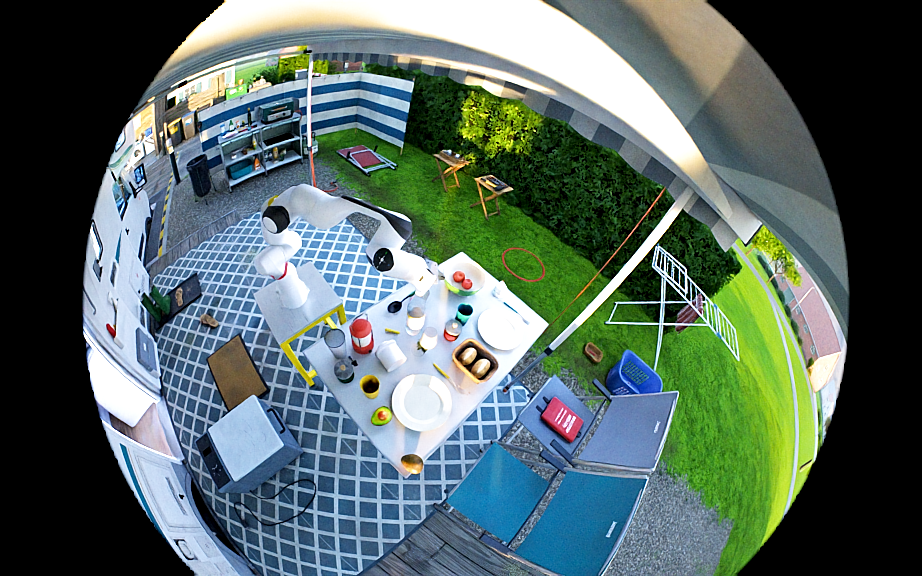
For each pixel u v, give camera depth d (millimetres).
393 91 3177
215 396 1230
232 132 2026
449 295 1426
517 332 1371
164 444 772
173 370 1141
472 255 2753
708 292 2240
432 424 984
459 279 1450
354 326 985
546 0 86
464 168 3816
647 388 2140
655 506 1472
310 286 1288
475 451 1598
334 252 2309
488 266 2712
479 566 1092
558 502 898
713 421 2194
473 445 1622
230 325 1577
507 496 1095
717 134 155
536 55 73
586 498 832
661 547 1177
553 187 3074
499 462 1192
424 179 3515
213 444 808
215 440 824
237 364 1424
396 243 783
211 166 2313
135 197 1119
